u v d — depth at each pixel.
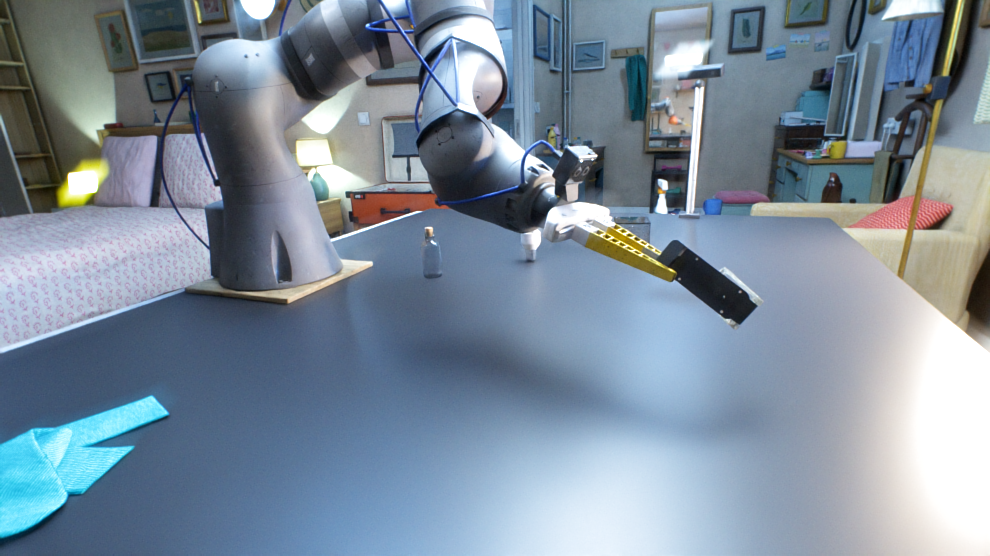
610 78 4.899
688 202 1.535
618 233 0.621
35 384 0.650
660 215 1.592
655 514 0.394
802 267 1.001
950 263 1.827
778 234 1.280
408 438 0.504
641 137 4.972
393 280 1.030
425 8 0.777
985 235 1.775
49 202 4.598
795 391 0.559
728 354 0.652
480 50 0.743
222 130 0.877
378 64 0.915
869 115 3.212
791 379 0.584
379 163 3.427
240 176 0.919
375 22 0.846
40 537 0.397
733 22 4.410
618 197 5.226
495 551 0.366
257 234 0.952
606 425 0.512
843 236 1.232
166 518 0.411
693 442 0.479
